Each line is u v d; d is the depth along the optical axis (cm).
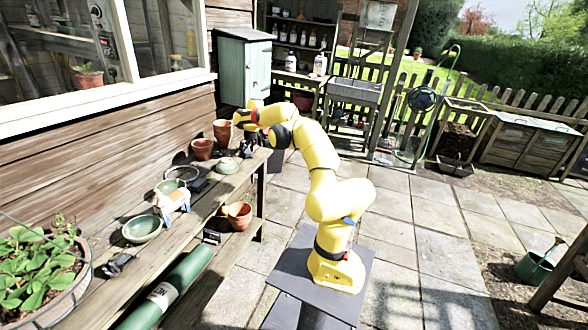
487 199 279.0
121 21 92.1
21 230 64.8
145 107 111.7
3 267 56.6
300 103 352.5
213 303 147.5
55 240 61.6
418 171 316.7
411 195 269.3
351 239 203.9
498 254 209.0
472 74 1251.3
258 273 168.3
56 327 63.1
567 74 633.4
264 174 159.4
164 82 117.3
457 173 315.1
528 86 724.8
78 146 90.0
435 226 229.6
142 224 91.3
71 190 91.2
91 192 97.9
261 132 254.6
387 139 383.2
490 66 1120.3
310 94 373.1
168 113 125.9
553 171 331.6
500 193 294.0
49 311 55.8
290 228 207.2
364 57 337.6
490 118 311.2
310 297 85.3
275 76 330.0
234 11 155.9
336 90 313.7
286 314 145.7
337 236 81.8
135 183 117.1
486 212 257.6
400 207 248.0
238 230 161.4
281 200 236.0
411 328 148.5
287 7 340.3
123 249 84.4
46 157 81.7
